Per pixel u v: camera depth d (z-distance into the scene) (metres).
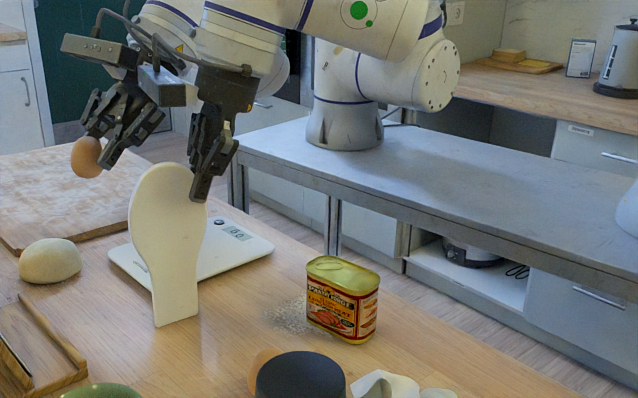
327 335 0.829
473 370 0.775
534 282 2.220
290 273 0.977
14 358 0.681
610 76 2.088
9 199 1.167
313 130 1.513
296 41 2.752
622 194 1.277
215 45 0.722
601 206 1.218
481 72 2.420
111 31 4.082
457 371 0.772
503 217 1.160
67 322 0.846
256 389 0.586
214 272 0.941
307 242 3.031
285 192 3.145
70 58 3.960
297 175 1.419
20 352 0.763
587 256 1.028
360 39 0.746
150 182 0.759
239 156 1.534
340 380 0.594
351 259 2.885
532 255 1.091
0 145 3.105
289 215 3.274
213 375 0.753
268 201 3.385
